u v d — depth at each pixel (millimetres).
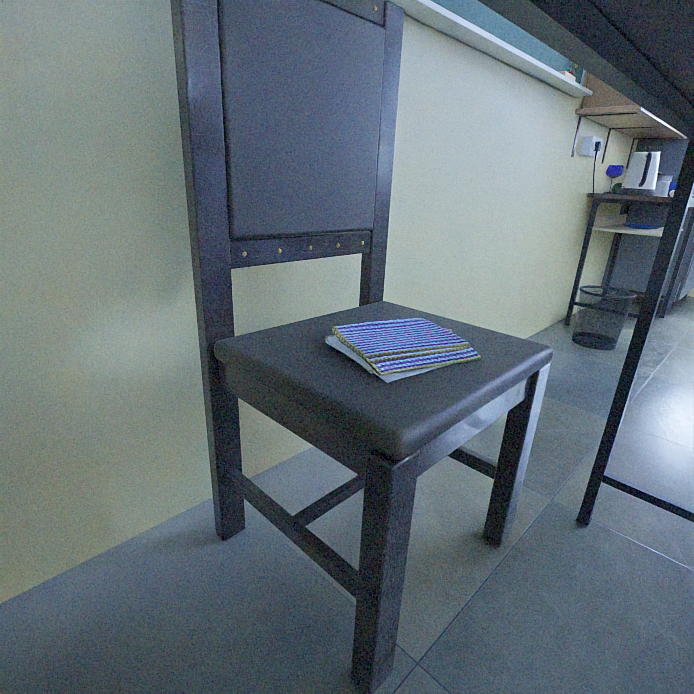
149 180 774
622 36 345
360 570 609
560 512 1087
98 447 845
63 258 713
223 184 718
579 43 300
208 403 837
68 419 790
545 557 951
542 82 1693
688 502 1140
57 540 838
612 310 2432
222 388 834
